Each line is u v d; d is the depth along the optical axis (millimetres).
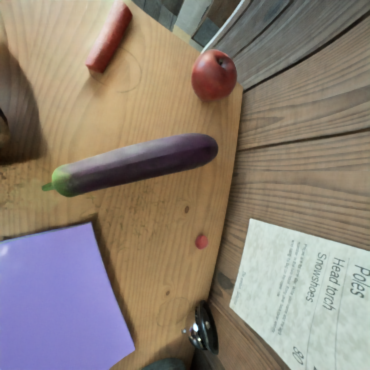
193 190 216
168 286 207
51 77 114
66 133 128
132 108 160
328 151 146
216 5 875
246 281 202
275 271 168
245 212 238
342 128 132
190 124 203
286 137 191
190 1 900
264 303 170
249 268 202
